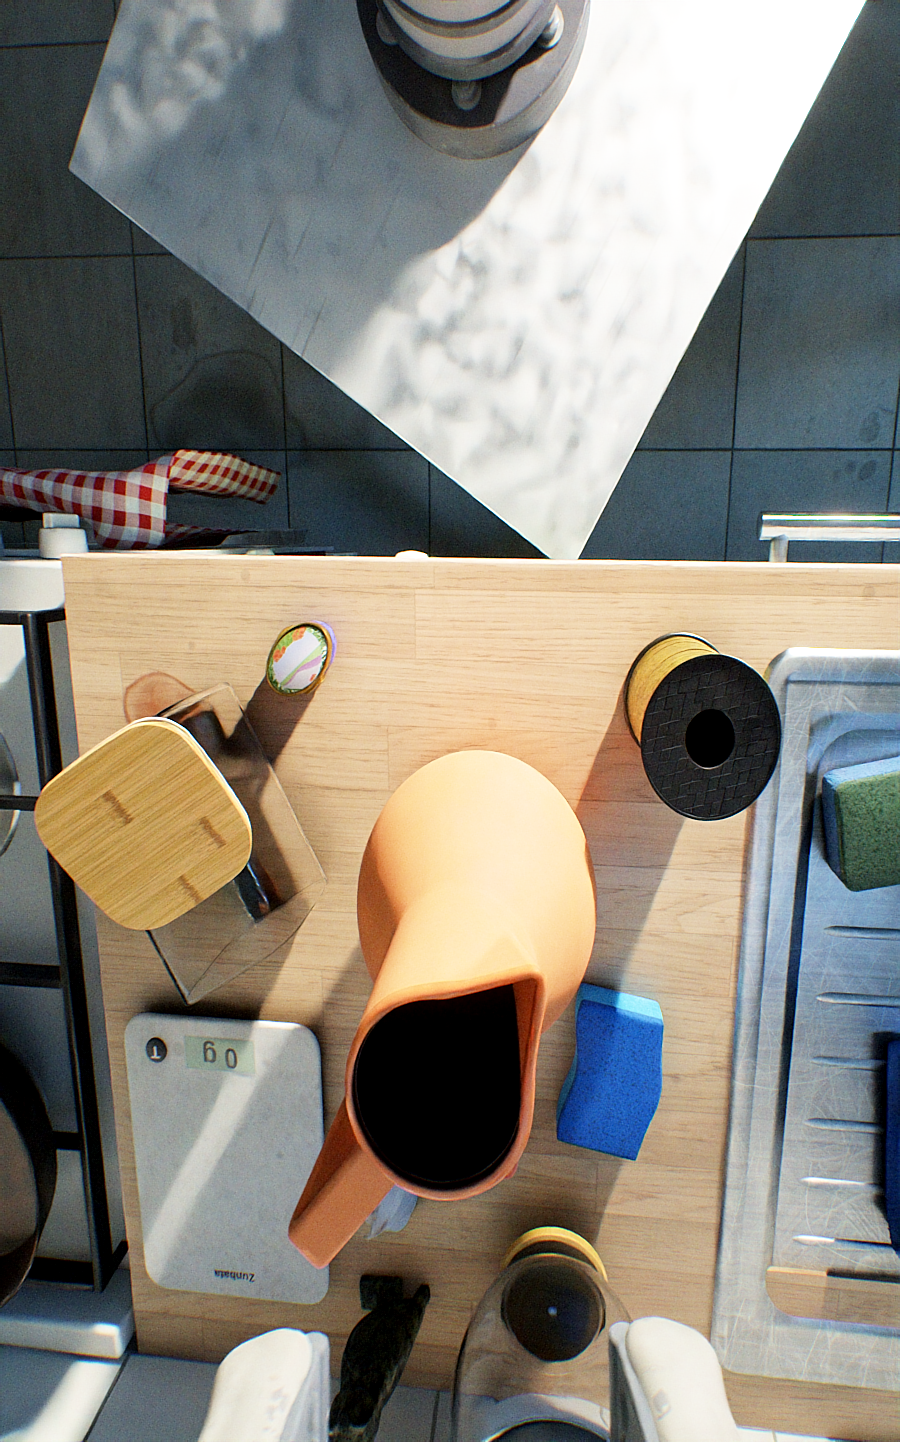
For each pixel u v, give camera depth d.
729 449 1.295
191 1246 0.589
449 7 0.476
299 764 0.523
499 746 0.506
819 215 1.216
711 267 0.616
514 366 0.645
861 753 0.487
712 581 0.472
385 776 0.519
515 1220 0.575
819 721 0.480
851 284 1.229
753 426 1.285
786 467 1.292
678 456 1.306
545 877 0.382
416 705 0.507
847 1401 0.576
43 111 1.304
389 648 0.501
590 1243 0.573
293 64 0.618
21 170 1.326
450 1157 0.309
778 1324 0.567
